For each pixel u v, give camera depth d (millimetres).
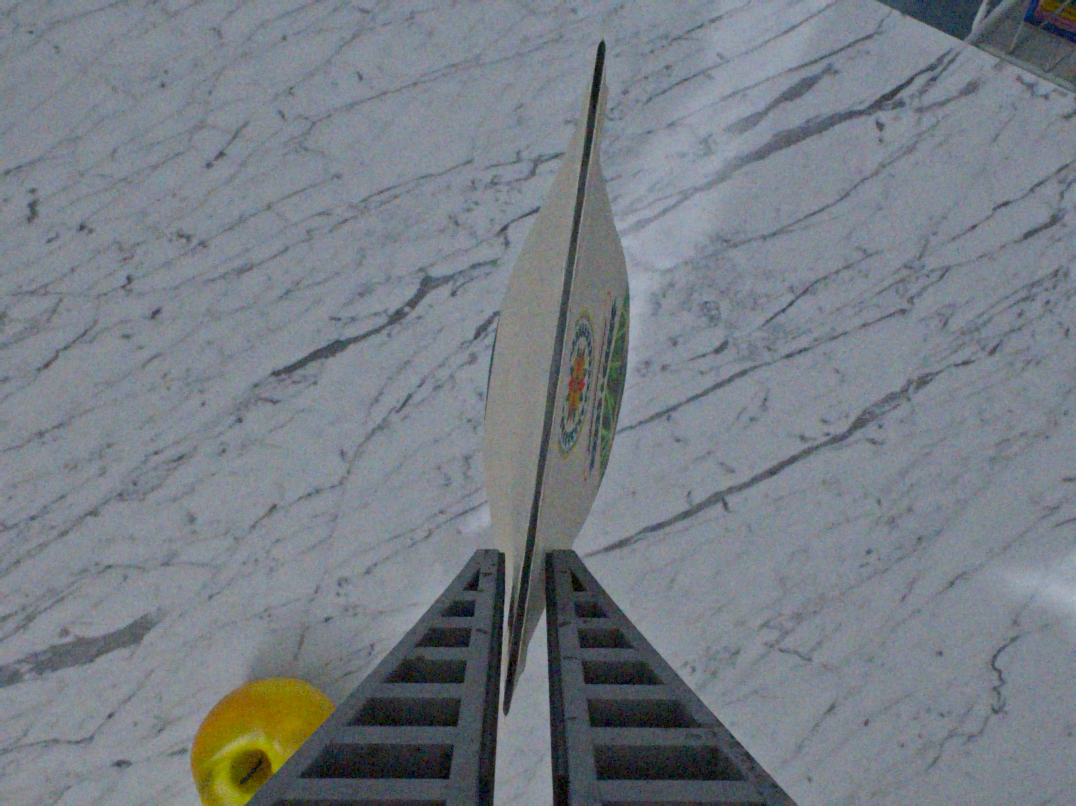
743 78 545
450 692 100
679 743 91
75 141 527
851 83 547
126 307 518
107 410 511
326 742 90
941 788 503
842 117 545
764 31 549
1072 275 538
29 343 513
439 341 521
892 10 554
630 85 543
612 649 111
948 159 544
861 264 535
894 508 519
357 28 541
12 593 498
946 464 523
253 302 520
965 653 512
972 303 535
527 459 149
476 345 522
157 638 498
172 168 527
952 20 1346
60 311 516
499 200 532
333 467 511
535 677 502
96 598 499
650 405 521
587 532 512
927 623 513
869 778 502
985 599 515
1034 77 552
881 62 550
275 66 536
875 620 512
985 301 535
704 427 521
